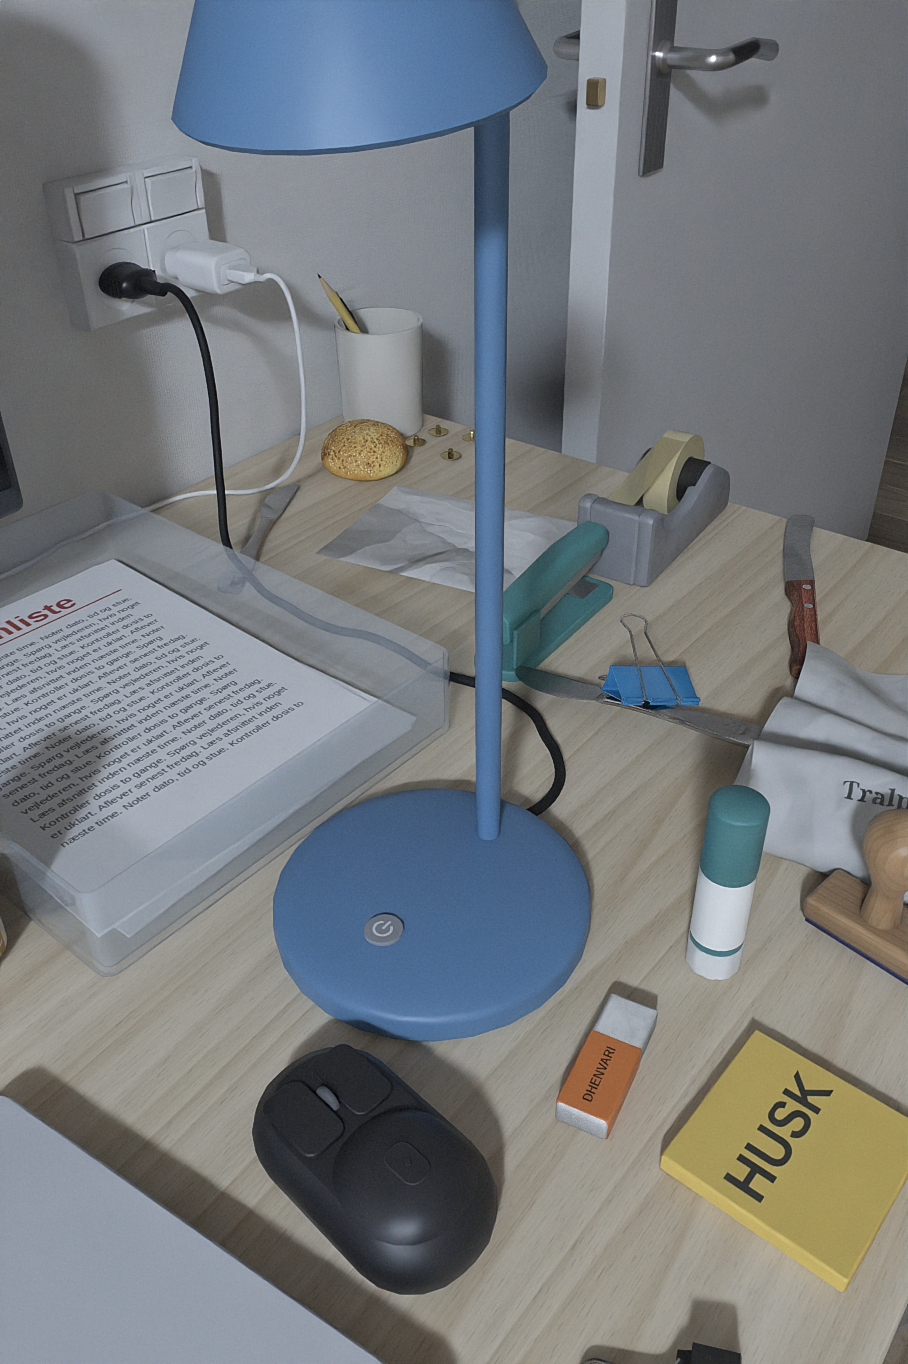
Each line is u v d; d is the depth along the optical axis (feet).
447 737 2.167
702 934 1.650
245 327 3.052
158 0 2.518
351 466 3.022
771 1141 1.443
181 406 2.968
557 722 2.202
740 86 3.613
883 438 6.734
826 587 2.605
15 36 2.292
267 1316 1.249
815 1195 1.384
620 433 3.719
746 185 3.903
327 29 0.918
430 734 2.175
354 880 1.768
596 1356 1.265
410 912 1.713
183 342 2.901
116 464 2.863
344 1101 1.423
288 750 2.096
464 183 3.579
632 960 1.723
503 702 2.256
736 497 4.886
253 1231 1.385
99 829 1.928
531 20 3.570
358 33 0.919
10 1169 1.393
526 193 3.860
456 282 3.719
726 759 2.107
